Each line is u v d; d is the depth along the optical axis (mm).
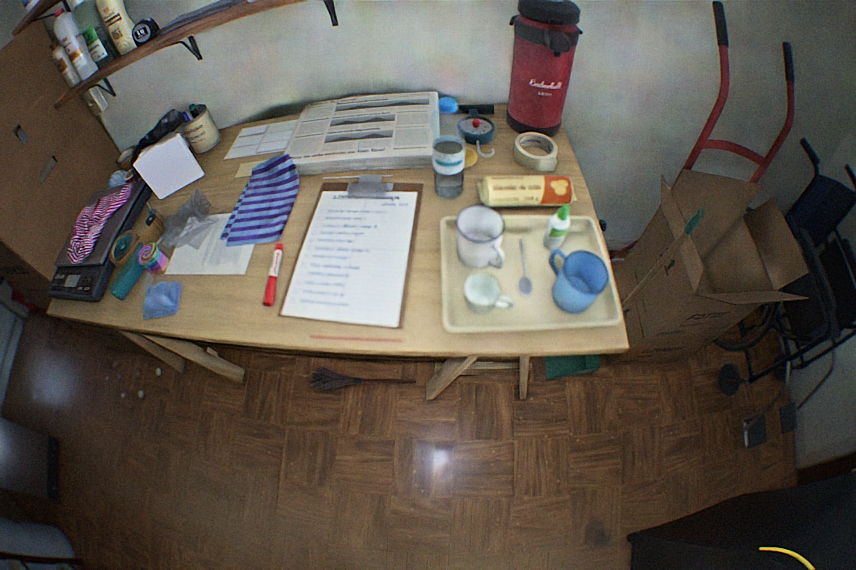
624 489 939
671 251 662
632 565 727
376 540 968
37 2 292
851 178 447
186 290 656
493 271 602
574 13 502
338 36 754
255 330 593
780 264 623
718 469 869
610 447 1031
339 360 1323
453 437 1135
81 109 779
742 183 669
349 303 598
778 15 338
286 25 717
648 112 824
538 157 696
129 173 889
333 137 789
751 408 949
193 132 849
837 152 550
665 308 810
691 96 724
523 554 886
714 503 800
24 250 628
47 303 952
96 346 1455
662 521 834
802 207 624
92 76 588
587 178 1111
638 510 884
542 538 906
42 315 1633
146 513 1004
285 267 657
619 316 510
